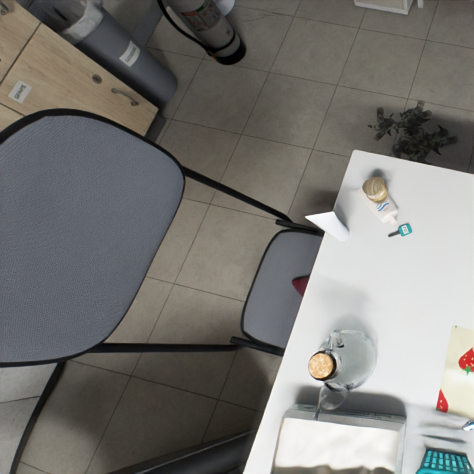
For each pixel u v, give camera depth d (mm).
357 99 1704
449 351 667
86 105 1312
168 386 1350
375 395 649
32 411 1237
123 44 1450
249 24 1852
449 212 748
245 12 1876
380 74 1743
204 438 1296
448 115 1667
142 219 684
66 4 1398
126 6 1900
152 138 1639
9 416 1165
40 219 546
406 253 724
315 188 1573
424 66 1751
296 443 597
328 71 1755
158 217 713
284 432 594
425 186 766
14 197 514
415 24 1829
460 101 1688
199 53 1804
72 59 1240
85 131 567
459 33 1806
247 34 1833
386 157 788
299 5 1882
